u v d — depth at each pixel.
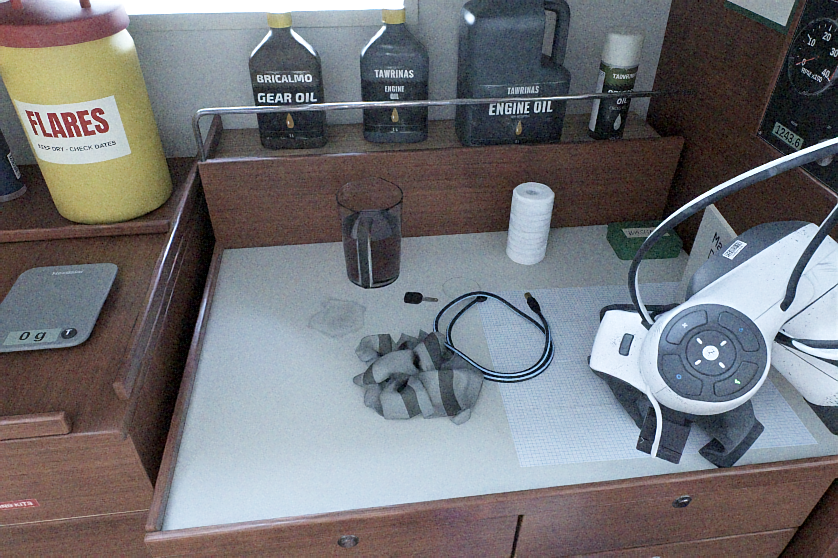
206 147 1.010
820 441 0.750
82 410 0.664
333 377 0.829
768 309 0.421
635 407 0.766
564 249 1.081
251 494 0.685
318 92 1.018
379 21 1.073
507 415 0.778
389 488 0.693
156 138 0.974
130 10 1.038
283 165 0.987
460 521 0.677
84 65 0.824
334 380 0.825
